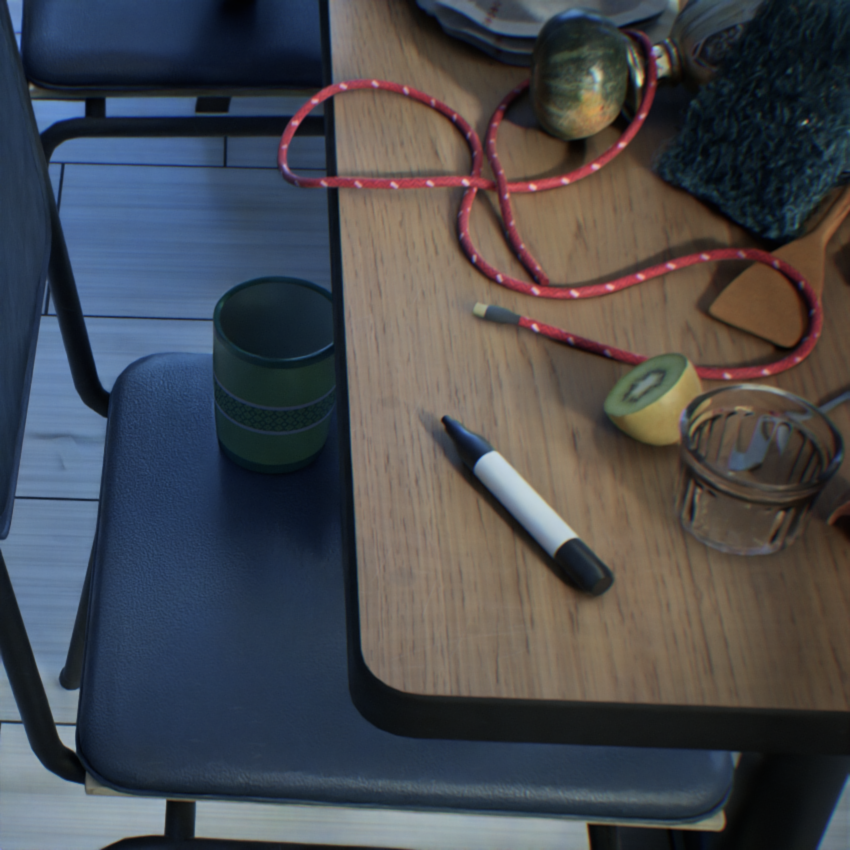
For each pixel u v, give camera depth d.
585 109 1.115
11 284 1.206
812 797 1.447
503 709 0.868
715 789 1.205
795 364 1.019
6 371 1.175
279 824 1.736
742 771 1.483
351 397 1.005
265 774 1.213
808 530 0.936
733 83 1.103
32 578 1.945
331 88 1.192
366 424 0.991
